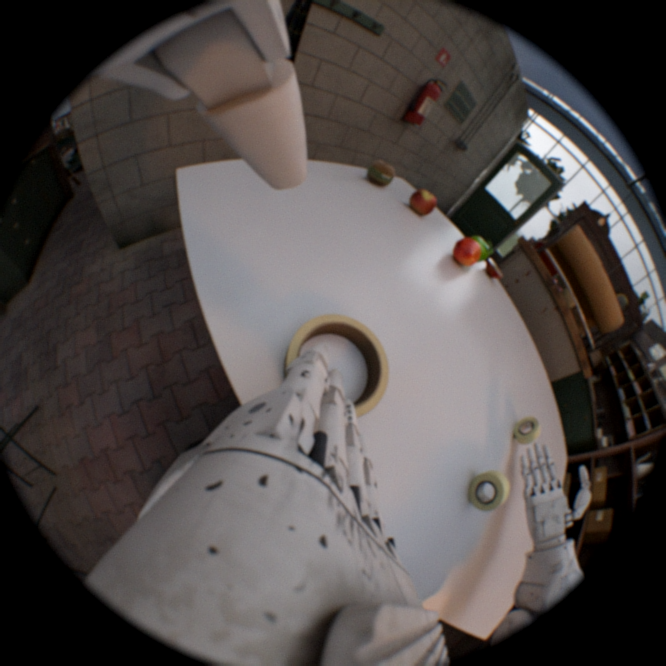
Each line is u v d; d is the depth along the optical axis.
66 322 0.478
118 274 0.734
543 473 0.144
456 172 1.881
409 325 0.247
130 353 0.638
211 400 0.722
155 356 0.691
